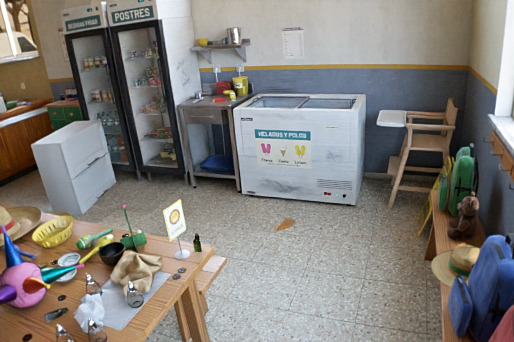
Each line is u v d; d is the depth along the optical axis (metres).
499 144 1.851
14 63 4.900
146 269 1.298
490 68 2.173
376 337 1.847
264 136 3.165
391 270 2.343
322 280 2.330
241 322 2.050
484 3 2.325
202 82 3.922
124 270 1.374
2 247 1.601
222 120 3.345
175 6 3.328
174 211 1.395
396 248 2.559
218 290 2.325
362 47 3.188
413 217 2.914
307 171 3.153
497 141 1.894
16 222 1.798
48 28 4.401
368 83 3.300
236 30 3.374
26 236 1.687
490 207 2.006
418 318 1.927
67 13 3.428
